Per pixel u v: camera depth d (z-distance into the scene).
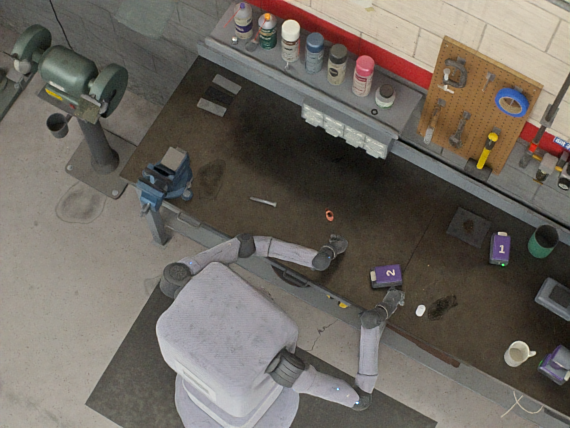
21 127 5.068
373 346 3.505
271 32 3.509
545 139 3.394
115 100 4.105
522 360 3.756
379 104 3.525
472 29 3.051
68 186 4.959
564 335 3.808
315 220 3.958
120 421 4.559
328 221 3.957
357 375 3.533
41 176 4.976
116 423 4.559
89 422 4.559
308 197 3.990
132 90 5.109
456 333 3.809
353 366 4.670
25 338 4.691
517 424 4.580
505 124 3.406
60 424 4.553
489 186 3.944
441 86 3.342
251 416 4.125
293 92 4.049
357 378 3.531
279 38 3.644
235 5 3.690
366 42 3.468
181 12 4.013
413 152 3.955
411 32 3.256
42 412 4.570
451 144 3.640
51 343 4.685
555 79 3.042
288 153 4.054
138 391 4.602
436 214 3.973
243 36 3.617
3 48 5.229
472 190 3.971
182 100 4.130
